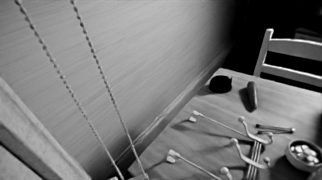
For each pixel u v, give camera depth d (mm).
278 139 606
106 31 867
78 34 767
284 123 652
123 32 947
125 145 1280
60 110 814
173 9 1209
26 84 675
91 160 1066
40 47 672
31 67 670
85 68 843
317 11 1025
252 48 2495
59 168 194
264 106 725
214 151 600
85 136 973
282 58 2298
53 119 802
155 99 1391
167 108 1569
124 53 999
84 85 868
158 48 1218
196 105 775
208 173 517
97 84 925
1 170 132
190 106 775
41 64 693
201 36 1649
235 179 524
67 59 764
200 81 1915
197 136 654
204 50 1795
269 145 593
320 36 1006
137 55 1083
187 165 574
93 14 790
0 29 570
